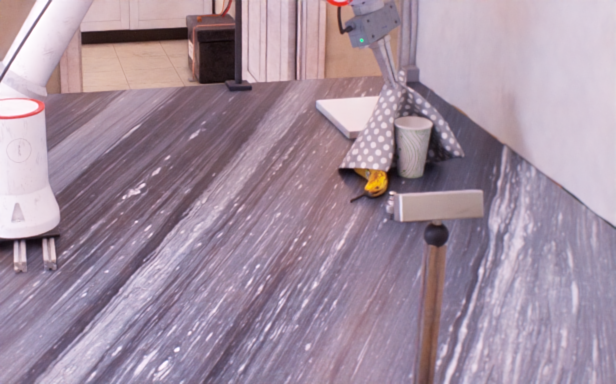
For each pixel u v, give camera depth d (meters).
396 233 1.854
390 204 1.894
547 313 1.547
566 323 1.514
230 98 2.671
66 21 1.905
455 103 2.566
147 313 1.599
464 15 2.479
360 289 1.653
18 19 4.101
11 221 1.814
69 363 1.462
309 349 1.481
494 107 2.338
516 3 2.198
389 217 1.924
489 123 2.368
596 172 1.896
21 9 4.090
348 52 4.311
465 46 2.489
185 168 2.198
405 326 1.533
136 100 2.673
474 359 1.433
